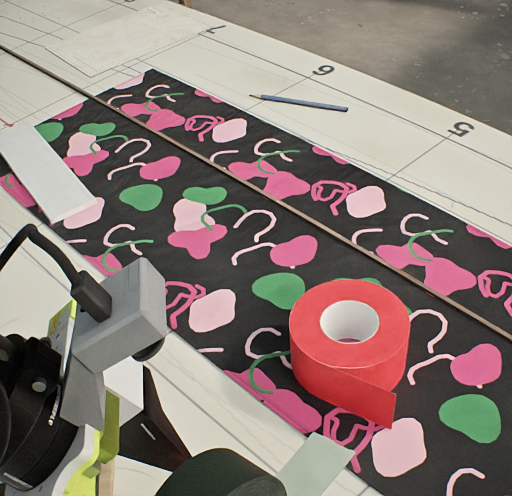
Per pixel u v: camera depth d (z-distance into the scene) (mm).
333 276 898
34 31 1549
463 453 696
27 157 1130
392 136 1131
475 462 687
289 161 1088
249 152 1113
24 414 281
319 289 796
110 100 1267
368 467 693
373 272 899
